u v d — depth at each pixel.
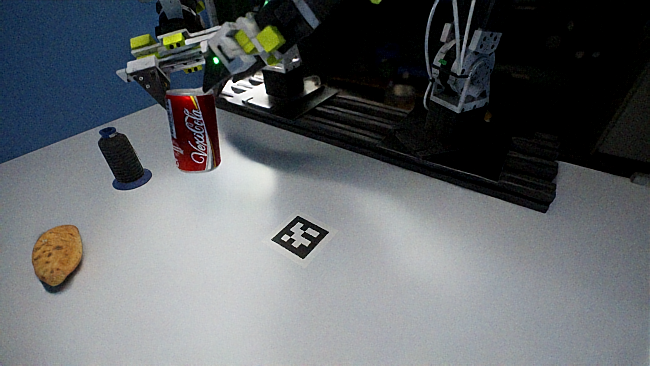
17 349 0.348
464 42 0.463
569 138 2.330
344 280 0.414
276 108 0.731
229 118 0.820
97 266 0.439
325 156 0.662
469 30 0.482
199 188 0.579
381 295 0.395
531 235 0.472
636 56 1.982
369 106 0.770
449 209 0.522
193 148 0.435
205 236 0.481
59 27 0.667
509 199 0.529
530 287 0.401
